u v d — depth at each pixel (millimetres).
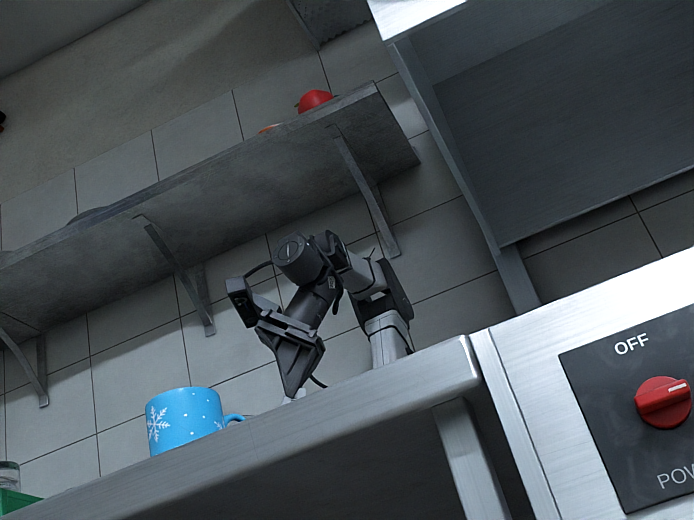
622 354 712
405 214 1762
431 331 1621
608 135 1584
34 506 909
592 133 1599
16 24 2384
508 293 1543
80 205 2160
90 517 875
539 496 693
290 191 1769
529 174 1613
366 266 1443
